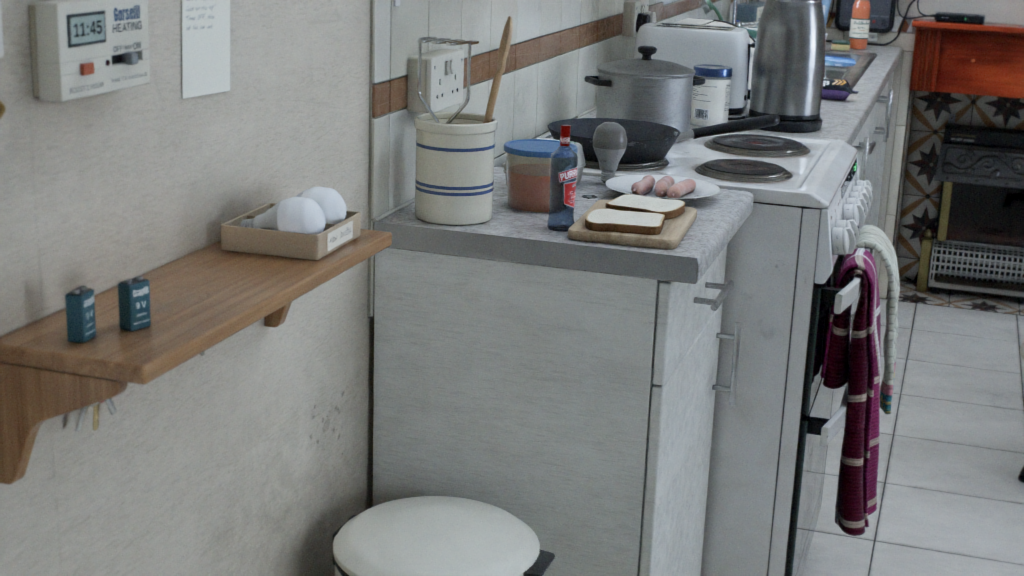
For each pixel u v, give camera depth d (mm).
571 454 2083
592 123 2744
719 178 2501
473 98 2450
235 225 1647
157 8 1483
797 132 3034
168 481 1622
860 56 4629
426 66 2137
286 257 1600
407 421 2156
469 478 2147
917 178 5380
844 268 2542
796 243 2420
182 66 1541
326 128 1916
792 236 2419
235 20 1644
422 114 2121
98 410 1417
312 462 2003
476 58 2440
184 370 1627
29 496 1368
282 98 1782
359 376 2131
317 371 1982
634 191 2287
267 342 1823
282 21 1756
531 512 2128
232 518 1786
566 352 2045
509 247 2030
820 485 3052
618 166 2553
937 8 4909
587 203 2265
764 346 2483
